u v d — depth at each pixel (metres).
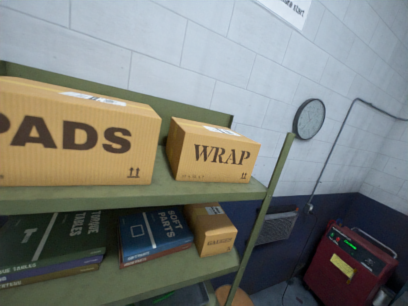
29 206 0.331
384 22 1.296
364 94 1.504
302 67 1.098
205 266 0.676
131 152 0.430
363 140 1.779
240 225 1.369
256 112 1.060
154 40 0.709
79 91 0.566
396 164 1.903
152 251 0.633
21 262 0.460
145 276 0.585
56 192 0.363
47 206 0.344
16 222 0.566
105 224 0.646
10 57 0.556
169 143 0.722
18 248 0.491
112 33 0.644
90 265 0.550
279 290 1.983
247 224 1.405
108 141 0.398
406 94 1.849
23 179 0.352
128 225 0.704
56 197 0.350
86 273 0.550
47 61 0.595
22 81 0.463
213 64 0.846
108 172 0.421
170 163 0.648
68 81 0.630
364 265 1.573
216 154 0.567
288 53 1.016
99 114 0.373
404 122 1.883
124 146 0.417
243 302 1.204
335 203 2.001
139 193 0.432
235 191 0.574
